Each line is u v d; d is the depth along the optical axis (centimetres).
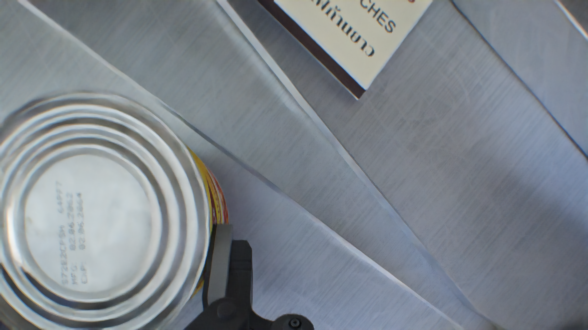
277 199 26.7
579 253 28.4
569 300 28.4
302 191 26.8
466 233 27.7
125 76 23.8
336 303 27.2
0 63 25.1
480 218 27.7
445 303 27.8
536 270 28.2
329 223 27.0
